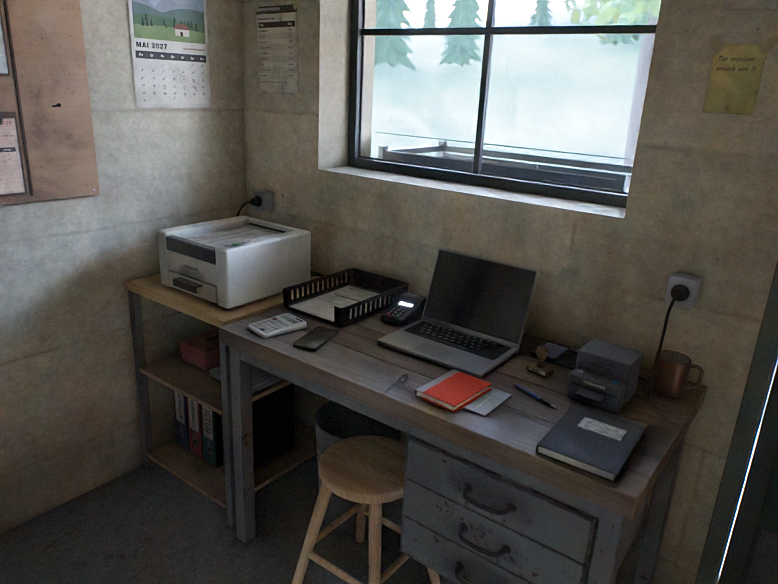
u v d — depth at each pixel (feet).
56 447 6.929
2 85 5.644
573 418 4.443
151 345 7.615
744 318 4.928
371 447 5.925
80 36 6.083
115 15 6.353
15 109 5.774
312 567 6.398
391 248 6.956
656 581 5.911
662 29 4.815
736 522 6.102
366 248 7.183
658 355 4.813
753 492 5.940
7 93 5.691
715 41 4.617
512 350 5.584
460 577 4.670
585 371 4.819
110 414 7.380
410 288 6.921
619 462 3.938
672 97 4.881
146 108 6.853
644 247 5.273
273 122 7.638
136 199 7.009
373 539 5.340
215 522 6.974
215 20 7.285
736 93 4.610
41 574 6.143
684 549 5.668
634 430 4.323
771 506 5.913
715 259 4.958
